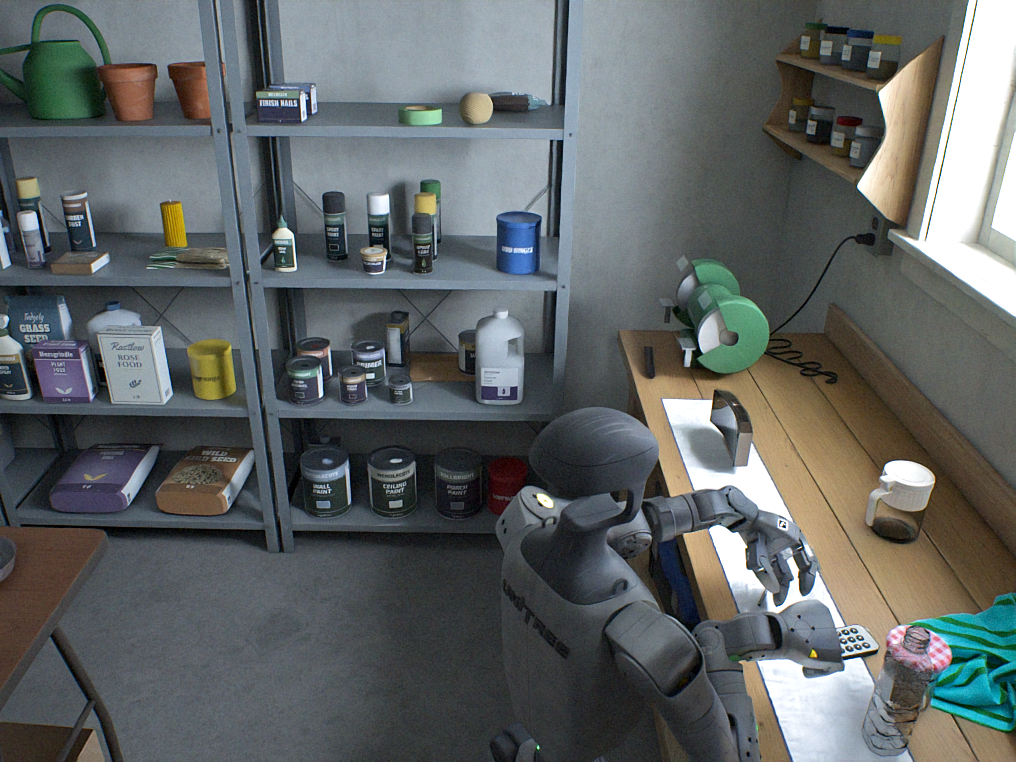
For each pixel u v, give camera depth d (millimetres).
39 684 2242
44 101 2255
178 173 2706
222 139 2198
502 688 2283
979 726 1110
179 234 2600
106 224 2779
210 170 2703
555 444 906
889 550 1466
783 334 2353
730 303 1956
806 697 1159
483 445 3165
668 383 2057
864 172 1879
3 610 1451
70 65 2228
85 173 2702
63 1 2468
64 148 2665
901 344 1955
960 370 1694
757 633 1019
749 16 2504
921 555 1453
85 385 2550
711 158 2695
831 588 1372
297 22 2506
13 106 2520
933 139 1773
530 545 1020
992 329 1557
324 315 2930
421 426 3127
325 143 2668
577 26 2080
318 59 2555
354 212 2769
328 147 2674
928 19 1819
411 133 2198
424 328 2953
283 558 2772
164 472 3007
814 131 2270
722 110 2628
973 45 1655
